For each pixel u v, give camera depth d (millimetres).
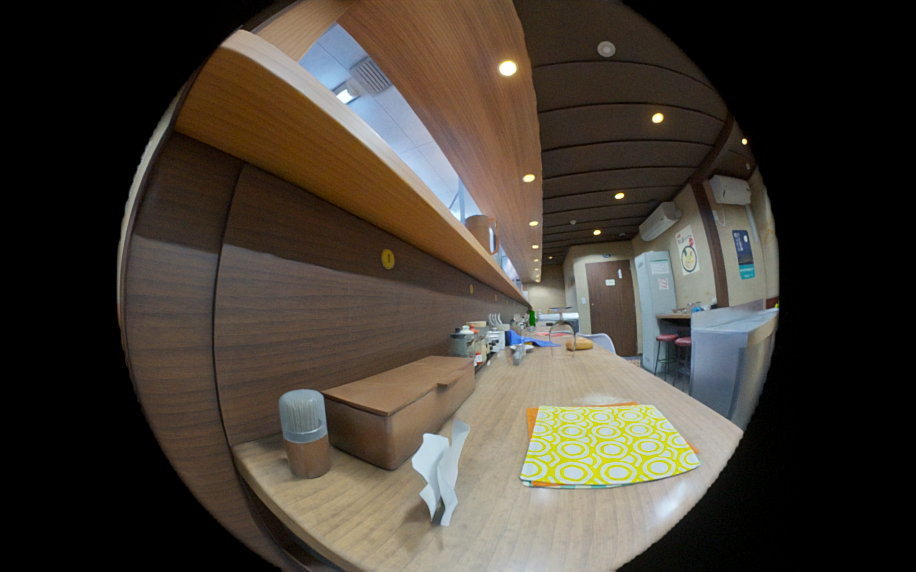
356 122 194
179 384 109
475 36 509
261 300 207
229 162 170
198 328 143
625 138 1385
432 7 388
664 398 224
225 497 95
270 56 89
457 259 693
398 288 460
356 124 194
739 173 992
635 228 3279
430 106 843
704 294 1655
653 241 2876
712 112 600
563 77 978
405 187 293
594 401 281
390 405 183
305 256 266
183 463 65
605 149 1577
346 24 403
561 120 1349
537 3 505
